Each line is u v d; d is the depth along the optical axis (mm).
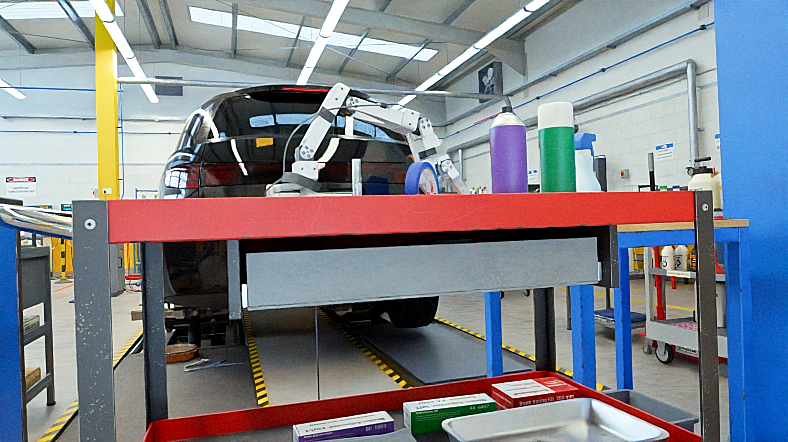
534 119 9646
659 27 7013
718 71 1675
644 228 1304
